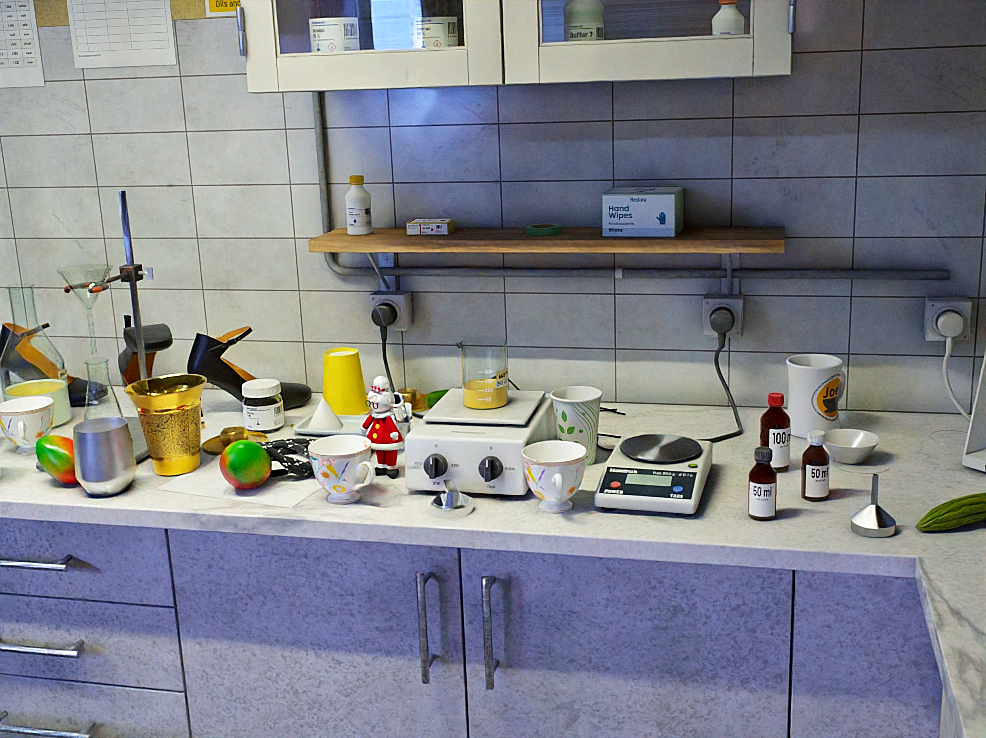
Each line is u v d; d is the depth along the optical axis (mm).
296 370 2186
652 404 2030
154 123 2123
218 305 2189
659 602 1521
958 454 1723
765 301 1942
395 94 2001
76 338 2283
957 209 1832
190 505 1635
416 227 1946
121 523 1645
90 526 1708
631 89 1904
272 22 1677
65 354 2299
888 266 1880
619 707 1576
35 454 1885
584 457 1543
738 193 1907
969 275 1854
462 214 2029
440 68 1636
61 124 2169
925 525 1442
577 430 1709
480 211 2019
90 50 2114
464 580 1582
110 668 1768
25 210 2235
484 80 1626
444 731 1653
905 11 1776
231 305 2183
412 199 2043
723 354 1983
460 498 1554
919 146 1822
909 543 1419
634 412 1988
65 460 1704
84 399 2139
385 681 1655
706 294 1952
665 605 1520
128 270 1900
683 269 1947
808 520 1500
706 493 1606
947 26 1768
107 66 2115
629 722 1578
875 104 1821
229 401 2149
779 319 1944
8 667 1816
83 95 2143
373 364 2144
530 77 1609
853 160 1850
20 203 2234
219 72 2068
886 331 1908
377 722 1677
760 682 1517
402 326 2060
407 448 1631
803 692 1506
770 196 1896
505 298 2050
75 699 1800
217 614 1695
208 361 2017
